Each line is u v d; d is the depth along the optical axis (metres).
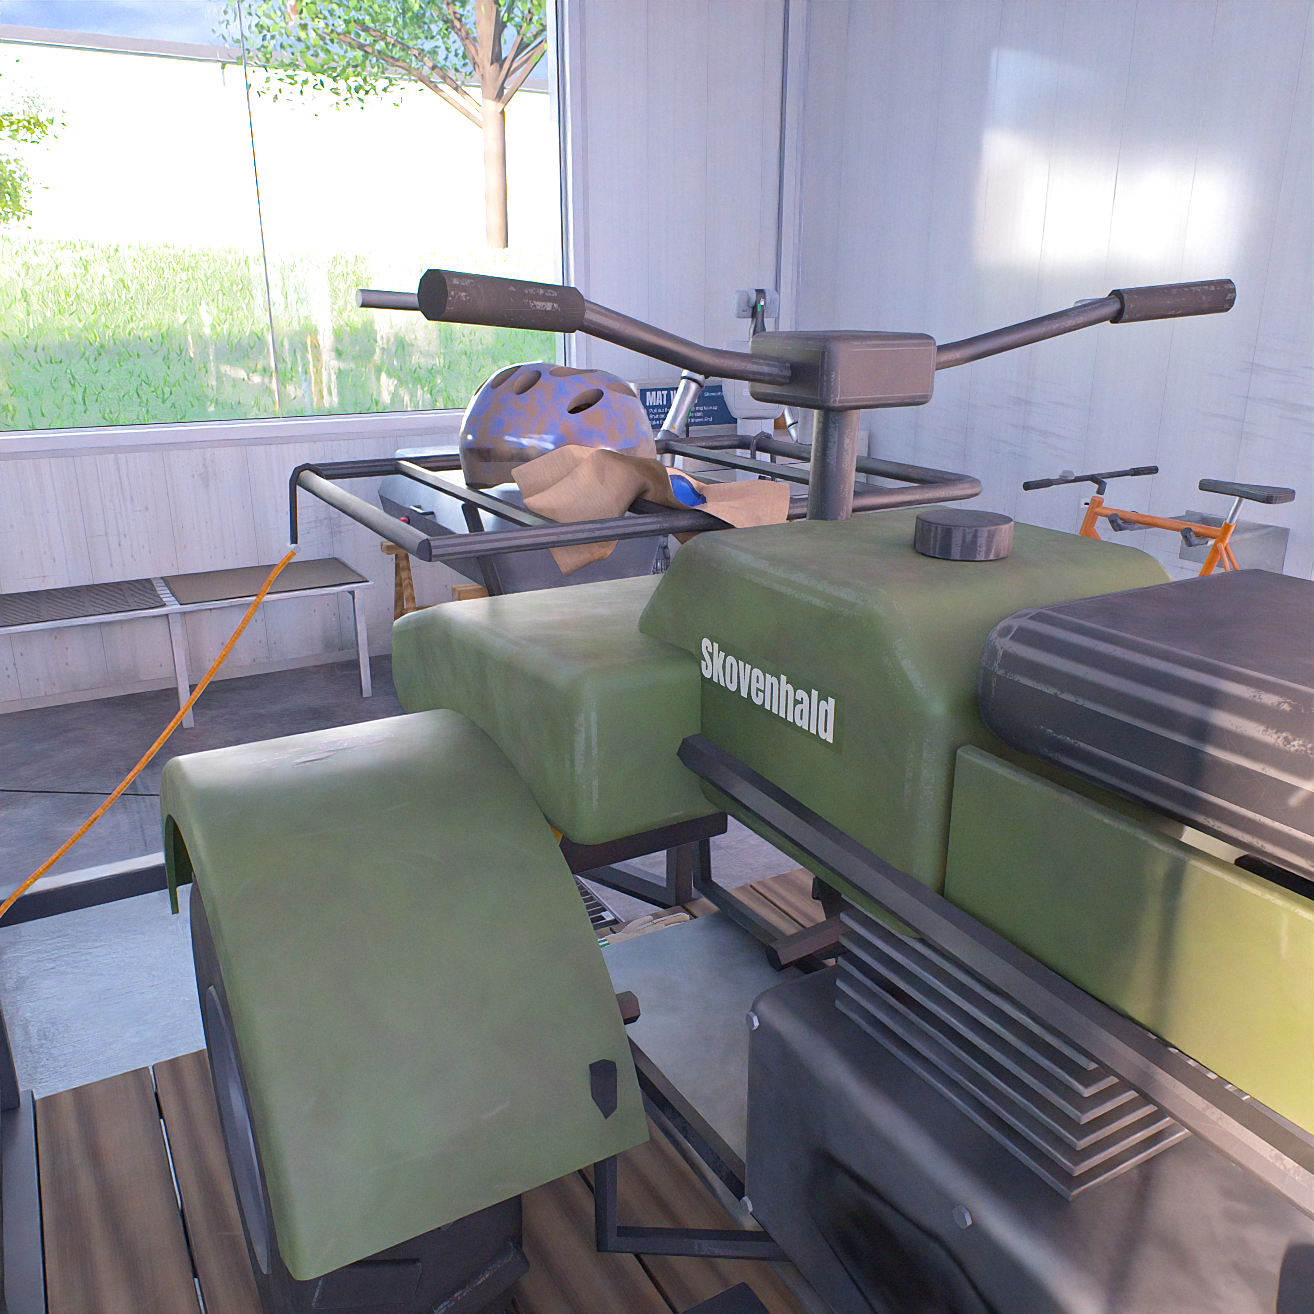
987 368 4.518
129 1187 1.381
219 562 4.485
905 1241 0.784
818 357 0.892
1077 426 4.183
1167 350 3.814
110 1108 1.515
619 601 1.177
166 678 4.497
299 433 4.500
